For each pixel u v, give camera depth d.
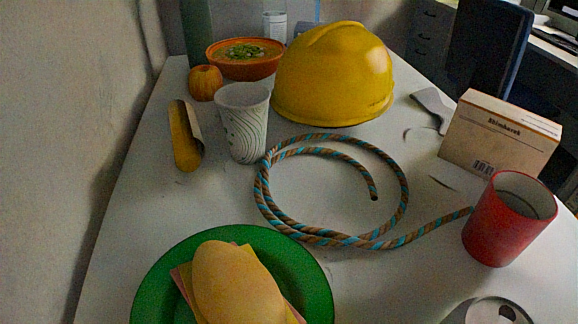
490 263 0.315
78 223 0.346
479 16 1.132
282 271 0.310
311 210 0.390
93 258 0.321
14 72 0.244
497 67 1.106
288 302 0.270
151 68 0.738
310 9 0.892
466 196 0.413
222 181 0.429
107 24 0.474
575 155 1.590
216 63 0.618
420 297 0.297
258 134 0.421
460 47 1.305
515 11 0.965
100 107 0.441
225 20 0.867
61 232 0.307
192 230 0.360
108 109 0.470
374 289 0.305
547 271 0.313
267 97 0.395
